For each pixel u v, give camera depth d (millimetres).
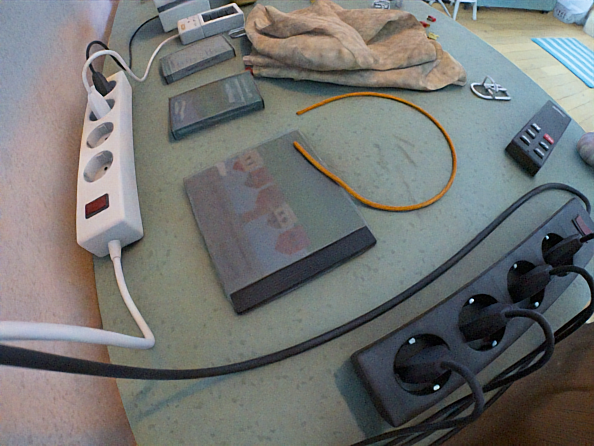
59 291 199
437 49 322
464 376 106
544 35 2044
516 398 177
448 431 163
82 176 235
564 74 1670
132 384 185
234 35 411
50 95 263
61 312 190
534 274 156
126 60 411
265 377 191
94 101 261
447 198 255
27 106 210
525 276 172
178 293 221
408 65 312
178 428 170
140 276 228
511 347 188
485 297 177
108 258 236
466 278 219
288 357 198
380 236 240
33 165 209
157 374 132
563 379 149
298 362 196
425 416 171
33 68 227
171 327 208
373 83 317
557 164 275
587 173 269
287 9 456
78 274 241
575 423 100
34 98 225
